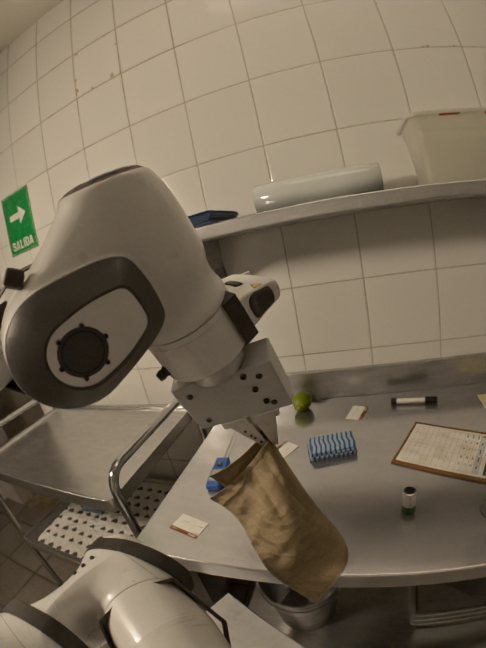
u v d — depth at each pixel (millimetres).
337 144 792
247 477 430
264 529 436
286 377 360
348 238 865
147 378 1199
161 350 266
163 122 888
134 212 203
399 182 781
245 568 488
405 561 427
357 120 756
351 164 800
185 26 765
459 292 823
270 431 392
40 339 170
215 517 619
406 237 821
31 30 861
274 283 317
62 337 177
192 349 263
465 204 747
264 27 720
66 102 939
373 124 749
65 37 850
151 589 283
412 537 467
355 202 599
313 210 625
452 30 584
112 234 200
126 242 206
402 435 742
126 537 377
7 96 988
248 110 819
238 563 499
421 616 680
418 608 743
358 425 829
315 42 706
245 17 719
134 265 209
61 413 1255
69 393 190
